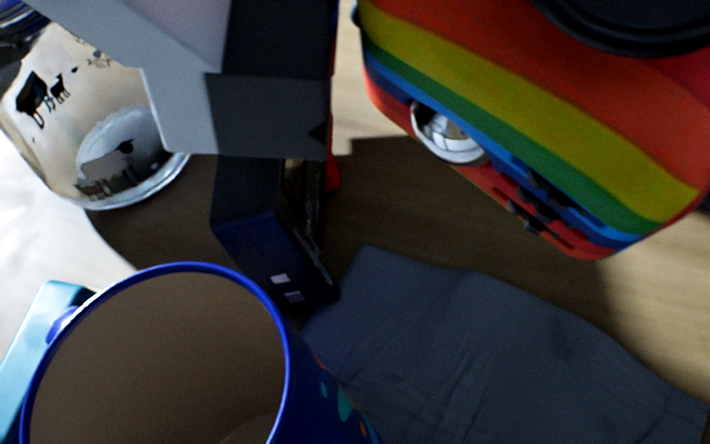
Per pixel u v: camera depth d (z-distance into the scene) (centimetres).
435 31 7.9
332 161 42.0
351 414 29.9
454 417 35.4
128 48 7.6
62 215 45.9
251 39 8.1
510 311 37.1
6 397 36.7
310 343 38.5
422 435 35.4
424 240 40.0
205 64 7.8
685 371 34.2
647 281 36.5
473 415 35.3
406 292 38.8
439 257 39.4
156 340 31.4
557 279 37.5
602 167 7.8
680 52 7.1
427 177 41.7
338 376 37.5
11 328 43.0
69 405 29.6
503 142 8.3
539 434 33.8
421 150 42.6
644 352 35.0
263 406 35.8
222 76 8.0
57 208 46.3
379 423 36.0
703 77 7.7
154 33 7.4
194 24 7.7
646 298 36.1
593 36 7.1
